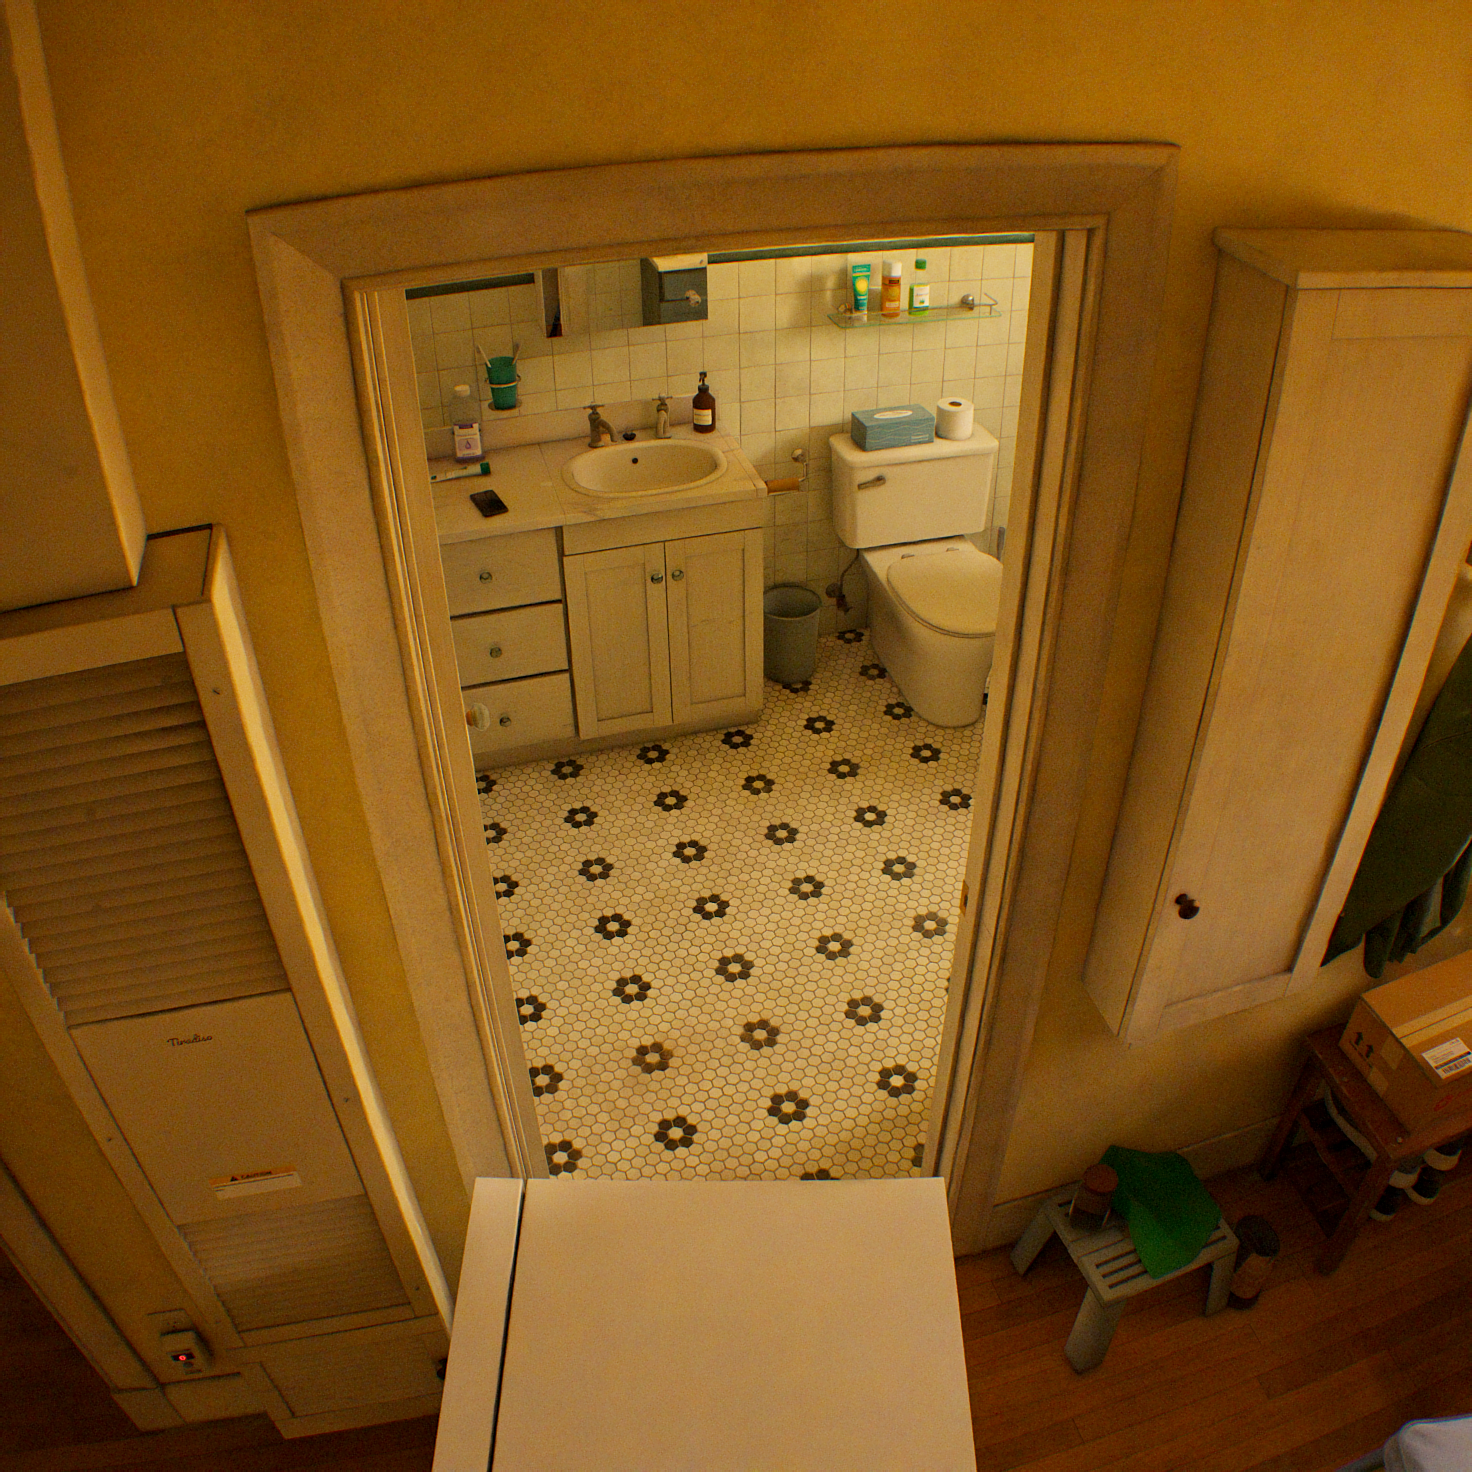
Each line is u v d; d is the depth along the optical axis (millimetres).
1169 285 1420
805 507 4164
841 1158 2800
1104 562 1616
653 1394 1561
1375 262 1310
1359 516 1510
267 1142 1611
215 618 1174
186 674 1205
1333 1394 2271
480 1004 1778
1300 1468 2154
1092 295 1390
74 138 1025
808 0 1135
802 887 3492
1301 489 1460
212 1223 1692
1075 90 1253
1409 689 1717
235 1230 1712
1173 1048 2364
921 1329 1630
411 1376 2056
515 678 3937
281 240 1127
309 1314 1881
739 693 3929
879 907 3427
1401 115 1354
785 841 3642
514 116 1134
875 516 4013
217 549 1240
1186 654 1659
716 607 3728
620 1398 1556
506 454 3713
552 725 3805
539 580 3515
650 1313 1657
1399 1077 2249
